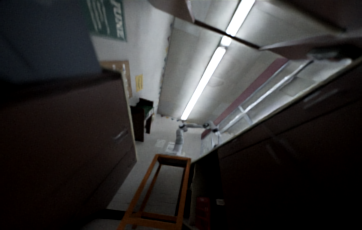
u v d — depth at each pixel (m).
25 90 0.233
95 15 0.567
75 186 0.519
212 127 1.370
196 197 1.189
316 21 0.396
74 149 0.412
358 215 0.258
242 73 1.989
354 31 0.388
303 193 0.362
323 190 0.324
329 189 0.315
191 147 2.525
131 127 0.875
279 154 0.490
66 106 0.313
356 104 0.338
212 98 2.541
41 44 0.202
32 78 0.210
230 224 0.568
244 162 0.665
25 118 0.240
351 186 0.283
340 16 0.346
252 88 1.554
